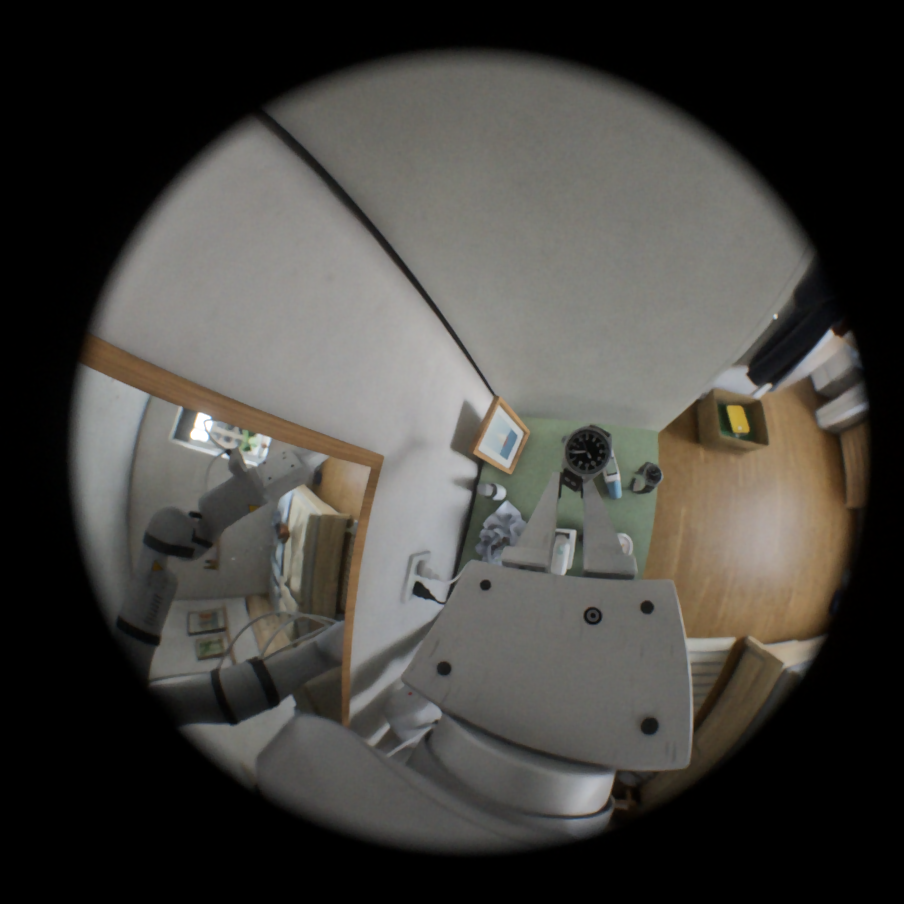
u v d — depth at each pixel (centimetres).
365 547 24.6
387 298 21.8
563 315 24.6
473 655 5.7
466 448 48.8
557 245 14.7
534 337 31.3
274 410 13.3
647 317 18.4
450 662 5.6
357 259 16.1
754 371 34.2
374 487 23.3
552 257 16.4
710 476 69.9
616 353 27.5
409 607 34.2
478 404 51.7
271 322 11.0
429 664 5.6
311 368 15.8
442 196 11.4
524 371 42.4
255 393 11.4
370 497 22.8
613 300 18.7
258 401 11.8
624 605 5.5
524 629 6.3
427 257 19.6
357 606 22.7
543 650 5.2
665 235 8.0
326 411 18.3
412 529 33.9
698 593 55.4
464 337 35.9
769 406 48.2
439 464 39.4
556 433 48.4
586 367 34.2
